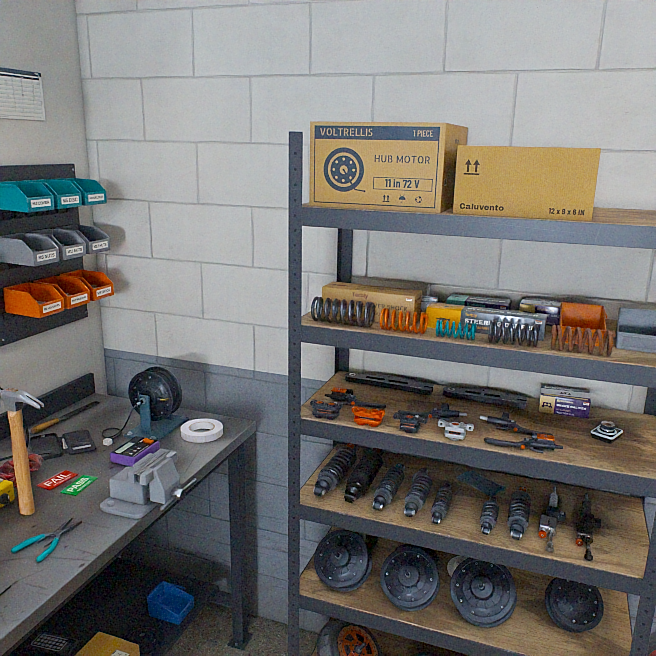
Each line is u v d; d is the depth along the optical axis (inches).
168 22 81.13
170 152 85.77
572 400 71.35
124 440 81.33
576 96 67.52
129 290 93.91
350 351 84.14
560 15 66.13
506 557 65.72
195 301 90.46
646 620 62.19
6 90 76.15
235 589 93.07
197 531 101.31
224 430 84.74
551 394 72.63
